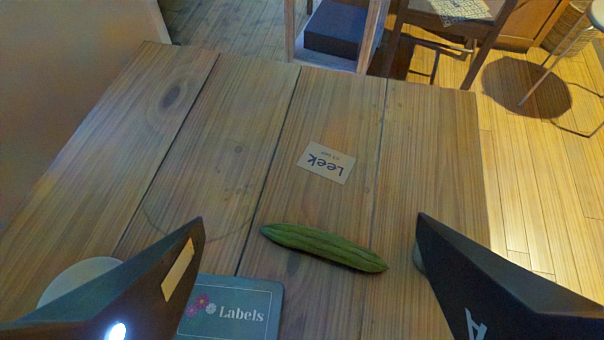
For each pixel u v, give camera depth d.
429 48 1.952
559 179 1.477
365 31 1.408
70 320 0.070
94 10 0.782
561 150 1.566
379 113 0.660
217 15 2.075
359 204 0.549
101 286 0.082
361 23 1.643
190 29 1.993
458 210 0.548
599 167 1.519
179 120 0.637
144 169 0.576
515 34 1.849
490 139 1.592
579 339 0.060
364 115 0.656
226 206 0.542
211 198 0.549
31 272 0.478
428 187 0.571
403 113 0.662
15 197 0.962
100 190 0.552
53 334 0.061
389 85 0.704
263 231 0.505
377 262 0.467
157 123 0.632
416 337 0.444
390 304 0.466
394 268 0.494
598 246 1.312
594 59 1.933
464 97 0.690
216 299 0.416
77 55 0.822
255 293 0.421
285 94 0.681
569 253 1.293
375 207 0.548
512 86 1.793
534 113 1.690
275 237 0.491
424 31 2.039
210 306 0.411
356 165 0.591
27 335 0.056
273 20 2.061
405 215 0.541
